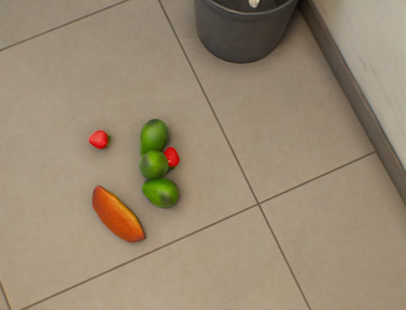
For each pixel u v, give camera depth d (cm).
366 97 175.1
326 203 176.5
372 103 173.2
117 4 190.1
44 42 186.6
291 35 188.7
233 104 183.0
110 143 179.5
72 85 183.5
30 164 177.6
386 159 176.1
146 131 173.8
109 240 172.8
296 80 185.2
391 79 158.7
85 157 178.4
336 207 176.3
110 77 184.3
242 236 173.8
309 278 171.4
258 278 171.1
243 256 172.5
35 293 169.0
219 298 169.6
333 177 178.3
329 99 184.0
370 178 178.5
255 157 179.3
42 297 168.8
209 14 165.8
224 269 171.5
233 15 159.9
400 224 175.4
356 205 176.5
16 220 173.7
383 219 175.7
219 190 176.8
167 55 186.4
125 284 170.1
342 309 169.5
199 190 176.7
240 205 175.9
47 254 171.6
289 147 180.2
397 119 163.9
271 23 165.3
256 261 172.2
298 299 170.0
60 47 186.3
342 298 170.2
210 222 174.6
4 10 188.9
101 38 187.3
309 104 183.5
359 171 178.9
